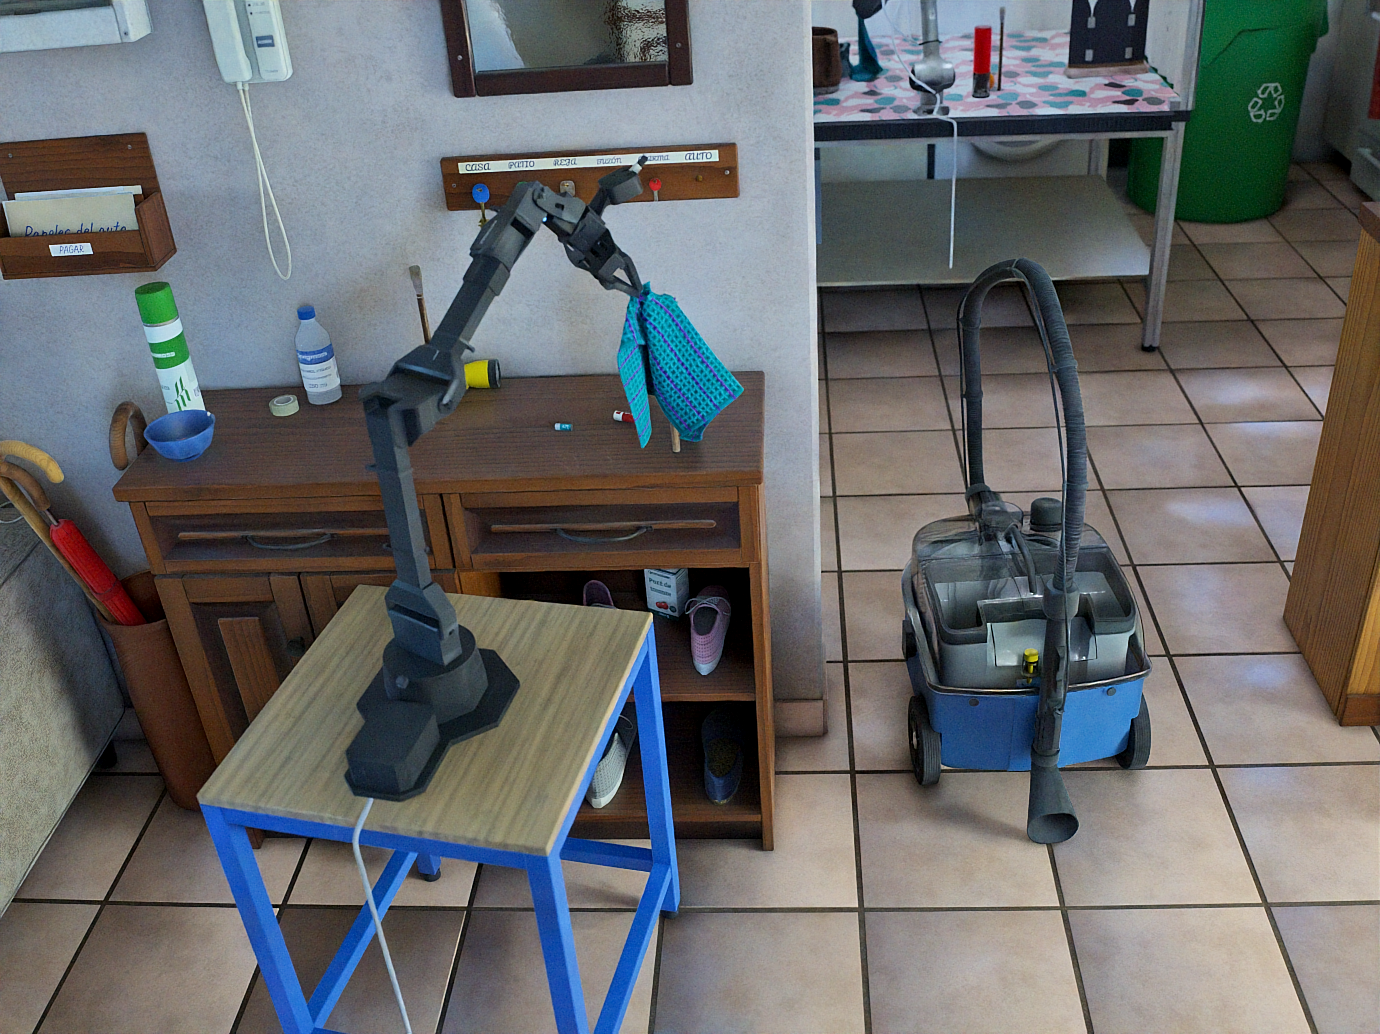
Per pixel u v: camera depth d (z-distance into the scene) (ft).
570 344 7.168
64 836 8.114
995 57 13.699
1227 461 11.072
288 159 6.707
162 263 6.832
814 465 7.480
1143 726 7.710
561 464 6.379
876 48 14.356
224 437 6.866
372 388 5.176
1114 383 12.420
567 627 6.222
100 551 8.096
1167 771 7.994
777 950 7.049
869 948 7.018
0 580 7.220
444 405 5.161
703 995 6.830
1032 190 14.963
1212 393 12.129
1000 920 7.115
